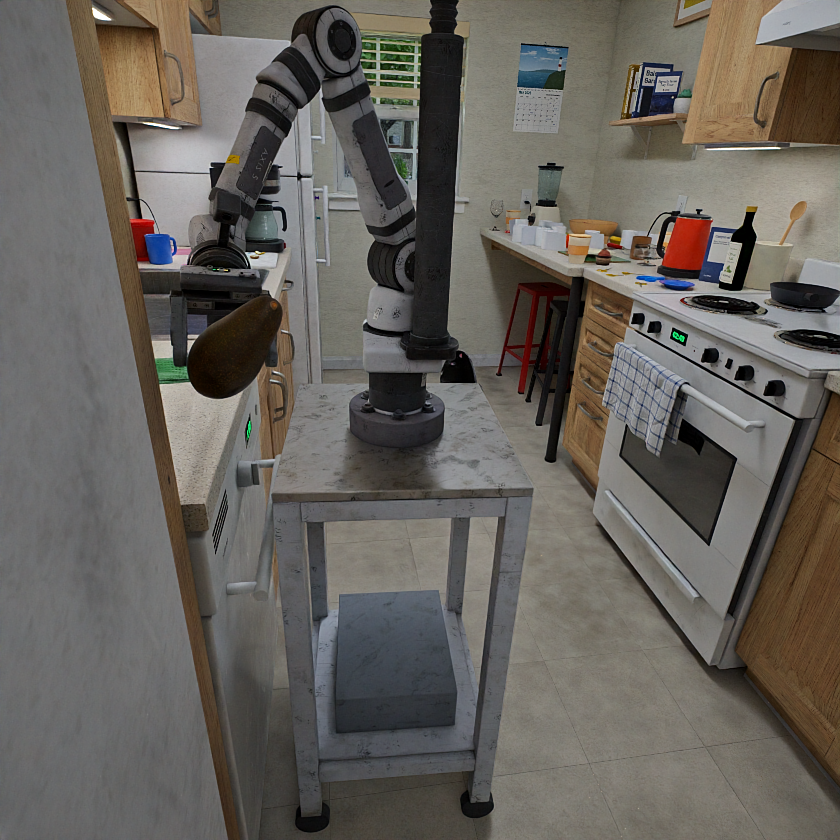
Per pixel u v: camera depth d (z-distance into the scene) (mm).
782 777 1314
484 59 3112
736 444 1395
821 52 1618
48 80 134
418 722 1145
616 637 1688
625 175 3110
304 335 2657
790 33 1457
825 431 1213
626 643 1668
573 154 3403
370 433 938
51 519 128
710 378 1482
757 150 2162
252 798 994
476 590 1852
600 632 1704
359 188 800
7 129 116
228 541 817
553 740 1378
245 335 481
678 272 2104
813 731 1273
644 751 1360
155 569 200
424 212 748
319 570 1360
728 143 1934
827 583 1223
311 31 658
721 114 1905
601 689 1518
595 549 2074
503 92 3198
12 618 111
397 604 1333
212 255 601
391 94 3114
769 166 2106
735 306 1639
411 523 2180
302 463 880
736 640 1511
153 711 193
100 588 153
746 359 1359
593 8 3090
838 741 1209
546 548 2069
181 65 1912
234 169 665
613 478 2015
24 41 124
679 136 2629
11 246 116
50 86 135
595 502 2182
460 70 687
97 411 156
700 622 1575
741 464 1381
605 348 2167
